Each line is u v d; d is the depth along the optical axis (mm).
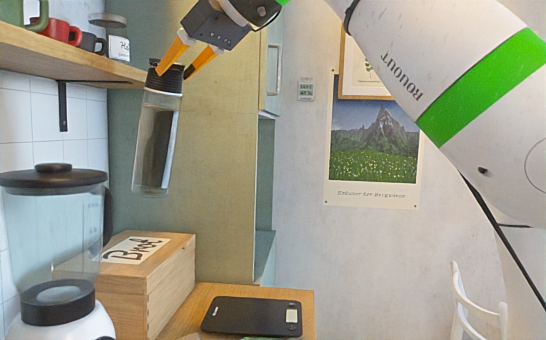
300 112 1636
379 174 1633
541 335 483
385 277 1686
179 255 937
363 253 1683
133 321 770
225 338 821
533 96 304
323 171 1657
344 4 390
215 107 1060
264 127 1630
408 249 1661
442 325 1686
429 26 333
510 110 309
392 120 1600
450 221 1628
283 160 1669
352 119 1616
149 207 1115
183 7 1035
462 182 1603
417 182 1621
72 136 928
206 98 1059
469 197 1608
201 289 1062
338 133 1629
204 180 1088
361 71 1569
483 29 319
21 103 759
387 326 1712
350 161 1638
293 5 1586
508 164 318
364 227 1668
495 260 1629
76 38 695
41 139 820
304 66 1611
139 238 1002
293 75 1620
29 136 784
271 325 845
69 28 688
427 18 334
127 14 1053
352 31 400
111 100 1087
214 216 1098
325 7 1574
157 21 1047
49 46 545
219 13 592
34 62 615
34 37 515
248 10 586
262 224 1682
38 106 807
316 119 1633
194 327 861
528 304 493
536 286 482
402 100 377
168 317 882
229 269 1113
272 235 1614
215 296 1021
